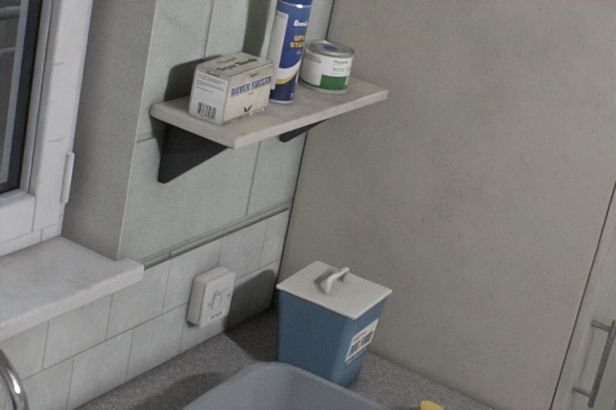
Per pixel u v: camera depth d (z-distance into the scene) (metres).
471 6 2.347
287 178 2.579
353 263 2.585
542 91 2.313
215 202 2.382
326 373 2.374
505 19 2.320
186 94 2.185
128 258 2.200
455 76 2.391
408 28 2.419
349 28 2.481
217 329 2.533
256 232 2.531
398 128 2.472
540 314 2.404
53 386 2.138
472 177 2.416
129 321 2.262
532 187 2.360
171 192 2.249
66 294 2.043
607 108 2.259
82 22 2.051
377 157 2.508
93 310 2.159
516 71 2.330
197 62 2.180
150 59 2.068
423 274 2.510
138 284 2.246
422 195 2.476
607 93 2.254
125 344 2.276
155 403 2.275
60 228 2.222
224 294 2.432
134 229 2.193
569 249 2.349
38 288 2.044
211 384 2.368
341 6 2.480
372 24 2.455
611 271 2.385
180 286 2.364
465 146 2.410
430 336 2.531
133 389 2.304
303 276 2.415
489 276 2.440
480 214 2.423
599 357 2.572
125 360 2.294
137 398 2.279
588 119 2.281
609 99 2.254
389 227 2.527
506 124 2.360
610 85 2.248
